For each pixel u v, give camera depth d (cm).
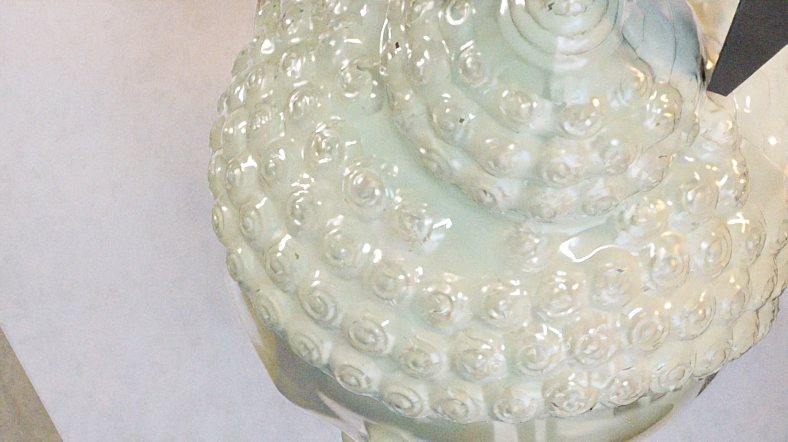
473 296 43.0
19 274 68.5
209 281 68.2
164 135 68.9
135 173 68.8
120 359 68.0
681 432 66.8
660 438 66.8
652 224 42.8
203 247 68.3
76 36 69.4
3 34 69.6
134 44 69.3
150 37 69.3
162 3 69.4
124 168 68.8
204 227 68.4
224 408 67.6
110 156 68.9
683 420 66.8
